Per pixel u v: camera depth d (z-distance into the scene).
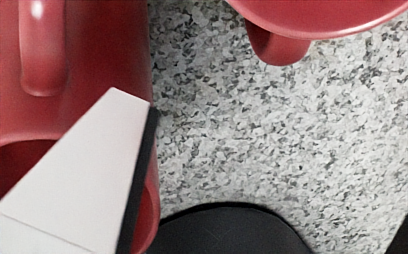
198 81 0.330
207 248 0.383
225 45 0.316
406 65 0.344
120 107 0.094
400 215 0.450
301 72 0.336
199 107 0.344
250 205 0.413
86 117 0.089
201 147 0.367
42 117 0.191
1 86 0.198
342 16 0.179
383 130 0.380
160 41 0.309
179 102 0.339
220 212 0.395
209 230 0.389
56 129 0.189
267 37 0.219
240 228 0.392
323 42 0.324
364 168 0.403
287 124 0.363
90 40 0.213
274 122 0.361
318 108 0.358
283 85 0.341
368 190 0.421
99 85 0.206
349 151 0.389
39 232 0.065
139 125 0.093
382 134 0.382
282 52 0.198
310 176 0.401
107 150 0.085
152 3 0.292
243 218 0.396
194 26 0.305
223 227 0.389
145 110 0.096
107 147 0.086
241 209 0.401
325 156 0.389
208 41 0.313
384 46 0.331
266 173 0.392
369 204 0.433
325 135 0.375
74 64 0.205
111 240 0.073
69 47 0.207
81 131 0.086
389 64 0.341
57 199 0.075
